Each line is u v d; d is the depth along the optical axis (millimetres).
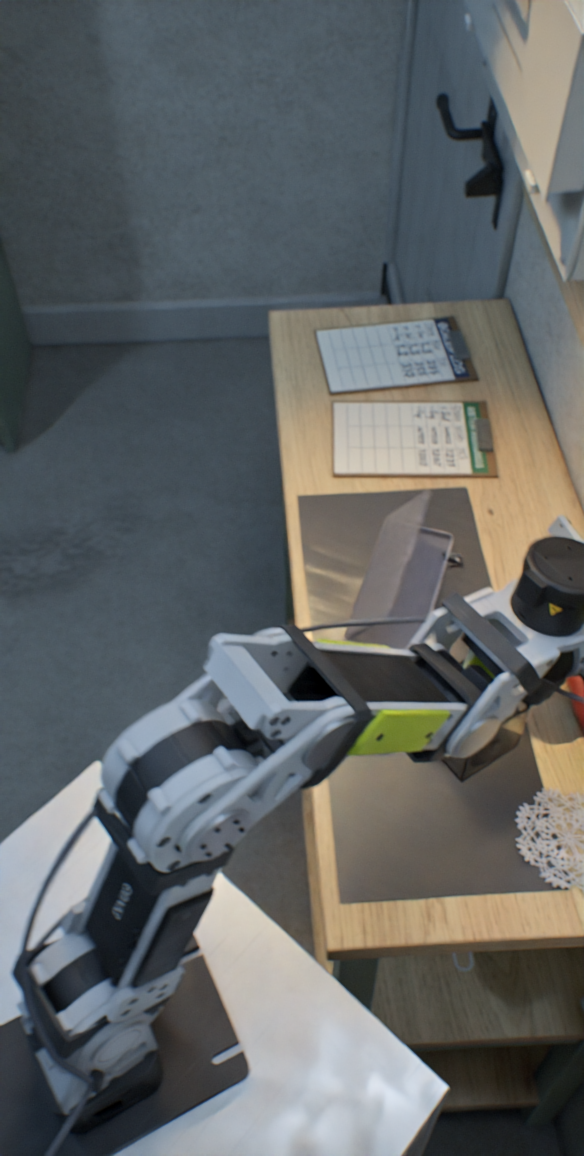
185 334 2843
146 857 569
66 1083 739
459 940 898
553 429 1349
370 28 2278
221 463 2528
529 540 1207
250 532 2374
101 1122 789
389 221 2554
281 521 2396
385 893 924
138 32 2252
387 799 985
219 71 2323
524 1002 1231
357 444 1313
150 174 2494
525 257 1444
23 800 1926
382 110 2415
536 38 892
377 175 2536
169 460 2537
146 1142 791
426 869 939
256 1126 797
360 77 2354
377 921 909
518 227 1474
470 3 1120
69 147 2433
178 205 2560
